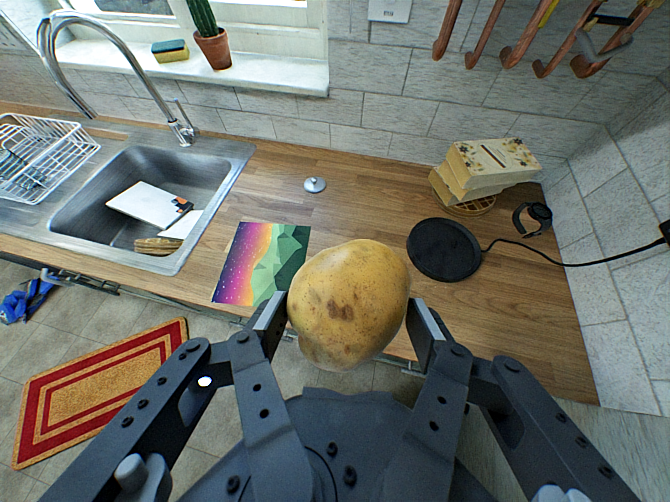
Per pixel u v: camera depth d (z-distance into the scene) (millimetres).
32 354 1263
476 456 707
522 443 68
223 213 620
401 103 576
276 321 114
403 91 550
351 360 112
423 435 56
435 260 530
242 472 52
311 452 56
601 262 410
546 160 612
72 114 864
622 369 381
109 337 1309
